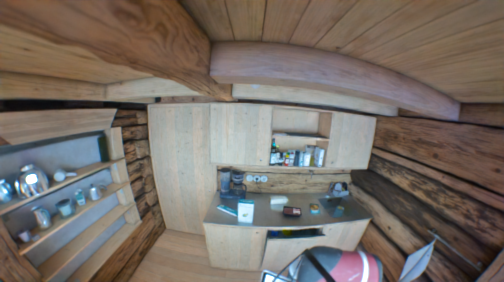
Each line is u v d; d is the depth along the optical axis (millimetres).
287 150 1635
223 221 1213
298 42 410
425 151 695
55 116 505
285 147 1627
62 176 562
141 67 281
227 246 1253
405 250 703
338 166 1366
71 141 707
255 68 452
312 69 447
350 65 437
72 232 620
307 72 450
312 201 1585
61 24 66
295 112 1540
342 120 1262
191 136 1605
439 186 566
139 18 121
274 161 1376
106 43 133
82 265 605
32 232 315
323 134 1437
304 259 298
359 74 443
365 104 1003
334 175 1714
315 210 1337
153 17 148
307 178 1726
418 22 156
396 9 155
